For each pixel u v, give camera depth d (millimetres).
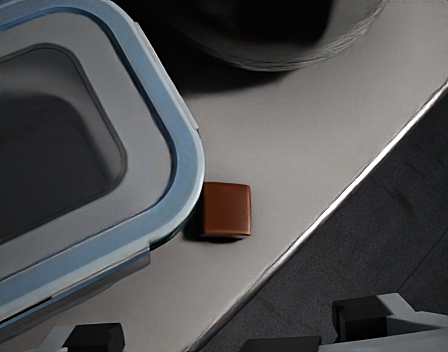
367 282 1299
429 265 1346
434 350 80
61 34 267
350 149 371
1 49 258
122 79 266
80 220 241
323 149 367
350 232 1330
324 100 379
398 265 1329
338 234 1322
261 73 375
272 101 370
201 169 258
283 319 1231
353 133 375
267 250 337
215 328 337
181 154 257
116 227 241
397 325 119
